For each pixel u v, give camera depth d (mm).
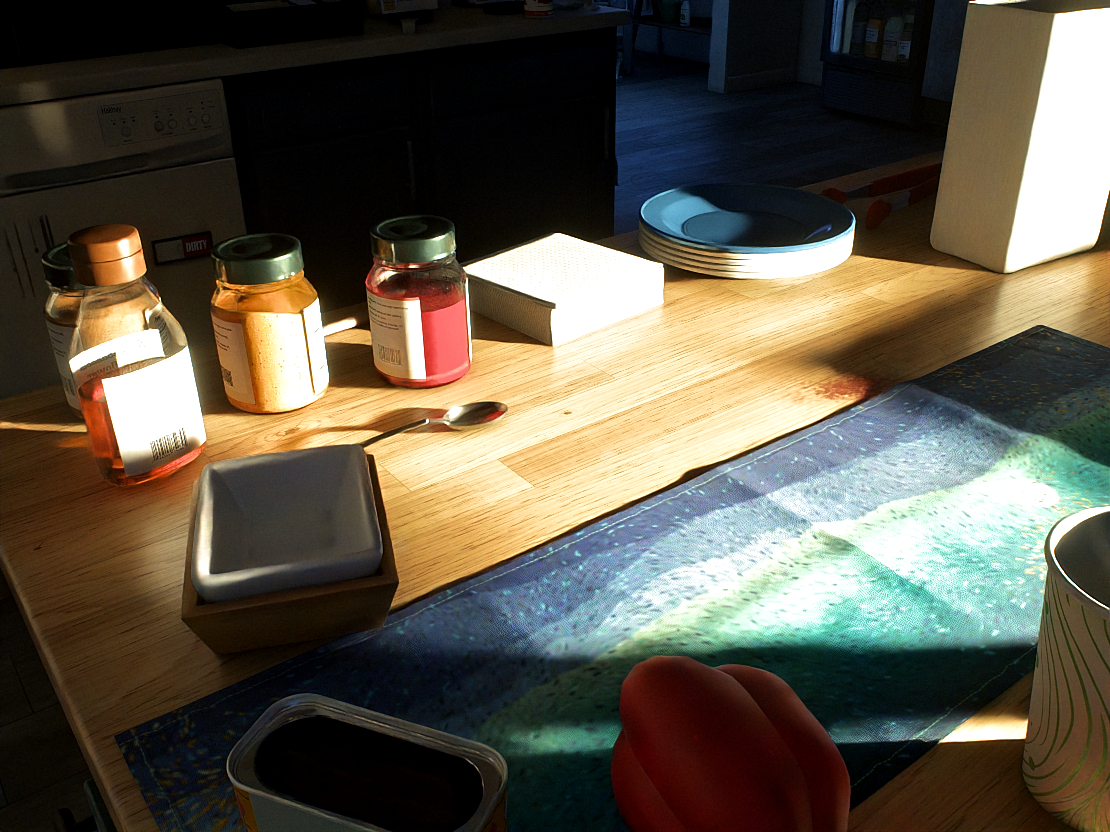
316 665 479
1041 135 855
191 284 2123
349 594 471
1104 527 396
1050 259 939
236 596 465
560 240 909
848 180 1179
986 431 661
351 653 486
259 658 486
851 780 416
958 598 516
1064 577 356
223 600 464
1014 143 866
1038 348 775
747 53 6055
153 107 1931
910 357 766
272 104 2098
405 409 703
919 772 421
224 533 512
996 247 908
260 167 2131
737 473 621
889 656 480
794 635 493
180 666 481
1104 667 352
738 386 727
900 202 1048
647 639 492
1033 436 650
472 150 2436
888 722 444
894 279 906
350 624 488
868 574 533
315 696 417
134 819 404
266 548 519
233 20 2056
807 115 5545
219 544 498
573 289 807
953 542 558
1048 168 881
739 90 6117
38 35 1939
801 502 594
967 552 550
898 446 649
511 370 754
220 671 478
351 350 787
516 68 2415
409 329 701
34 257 1918
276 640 483
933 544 556
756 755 340
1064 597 360
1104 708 360
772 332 808
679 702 355
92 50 2005
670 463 637
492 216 2544
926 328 812
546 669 474
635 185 4403
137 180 1978
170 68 1935
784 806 332
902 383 719
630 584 529
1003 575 533
